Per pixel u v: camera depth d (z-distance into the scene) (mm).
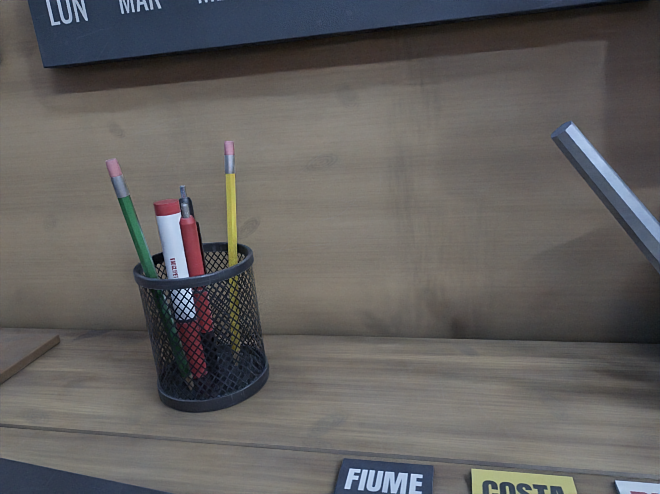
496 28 355
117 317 503
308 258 439
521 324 415
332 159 408
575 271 393
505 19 352
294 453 304
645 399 323
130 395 381
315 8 357
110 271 489
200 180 439
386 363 392
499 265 405
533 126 369
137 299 492
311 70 391
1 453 328
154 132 435
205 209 447
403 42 371
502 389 347
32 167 472
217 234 451
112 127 442
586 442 291
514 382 354
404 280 426
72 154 459
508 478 266
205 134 426
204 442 323
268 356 419
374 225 417
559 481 261
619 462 274
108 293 497
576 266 392
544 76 358
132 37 392
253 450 309
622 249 381
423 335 437
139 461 309
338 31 358
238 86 407
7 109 460
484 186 389
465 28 359
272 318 465
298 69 393
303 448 308
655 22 334
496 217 394
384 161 400
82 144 454
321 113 399
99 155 453
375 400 348
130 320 501
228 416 345
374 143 397
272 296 458
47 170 470
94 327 514
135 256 477
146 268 333
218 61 405
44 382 410
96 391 390
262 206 434
